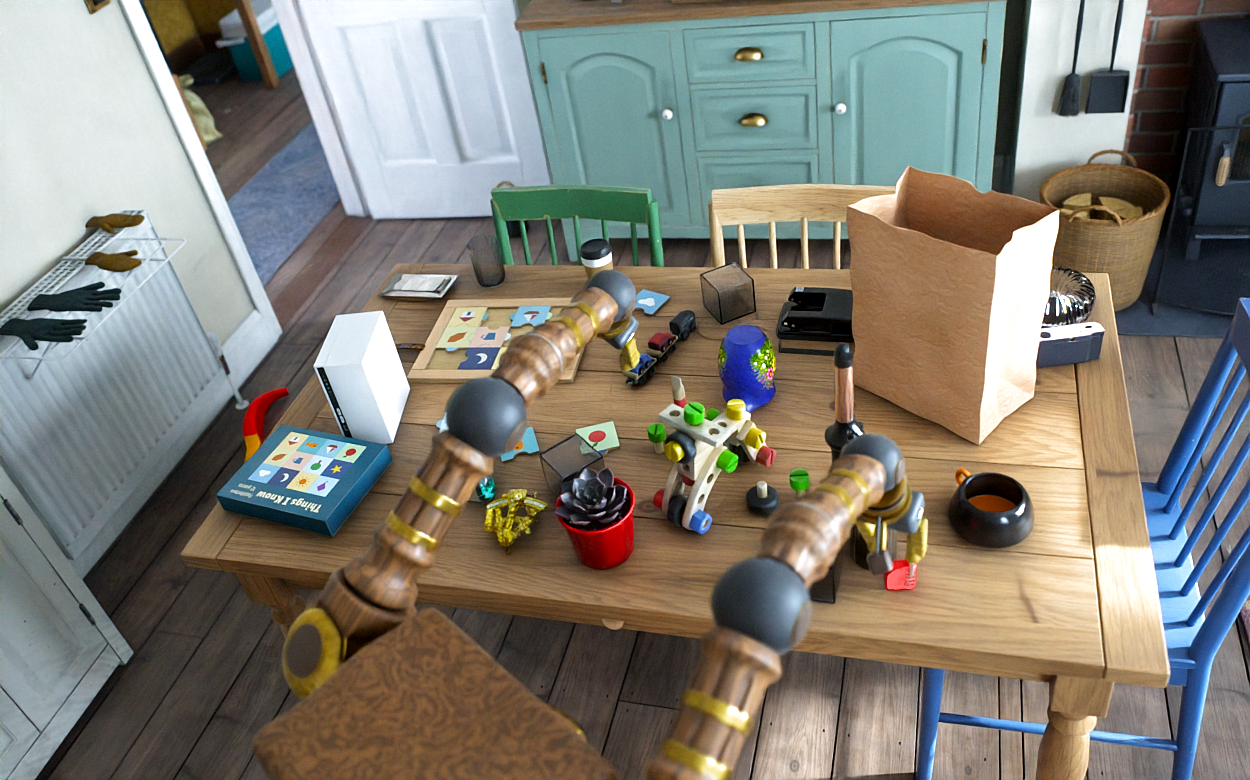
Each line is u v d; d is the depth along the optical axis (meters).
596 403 1.889
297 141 4.986
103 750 2.390
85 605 2.449
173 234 3.148
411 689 1.048
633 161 3.403
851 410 1.476
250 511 1.782
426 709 1.032
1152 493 1.898
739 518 1.613
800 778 2.065
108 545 2.934
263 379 3.465
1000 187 3.582
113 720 2.453
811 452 1.701
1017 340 1.610
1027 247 1.510
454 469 1.171
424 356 2.072
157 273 2.920
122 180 2.942
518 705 1.019
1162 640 1.332
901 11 2.870
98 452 2.746
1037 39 2.926
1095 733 1.820
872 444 1.188
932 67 2.948
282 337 3.649
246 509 1.784
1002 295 1.502
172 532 2.940
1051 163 3.142
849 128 3.127
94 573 2.860
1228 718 2.021
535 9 3.241
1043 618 1.386
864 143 3.148
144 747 2.379
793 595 0.958
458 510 1.187
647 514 1.651
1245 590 1.506
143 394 2.898
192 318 3.066
